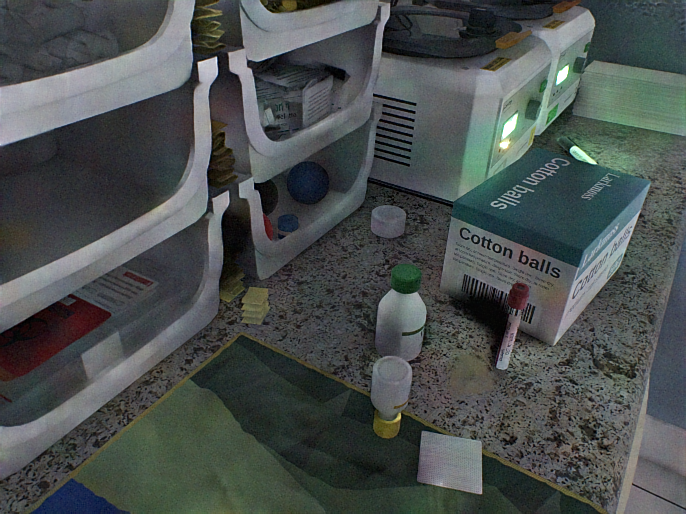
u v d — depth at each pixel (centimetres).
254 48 53.2
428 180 80.8
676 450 152.8
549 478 46.9
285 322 61.5
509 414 52.2
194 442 48.3
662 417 152.0
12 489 44.5
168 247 61.7
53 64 49.7
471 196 61.5
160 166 55.7
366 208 83.1
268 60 73.3
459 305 65.1
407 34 95.6
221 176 55.9
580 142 106.9
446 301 65.6
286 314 62.7
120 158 58.5
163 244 61.9
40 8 54.2
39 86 36.6
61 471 45.8
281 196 84.6
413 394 53.7
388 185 86.0
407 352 56.4
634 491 150.6
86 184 58.6
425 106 75.8
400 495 44.9
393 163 82.5
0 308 39.8
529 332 61.1
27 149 60.6
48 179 59.2
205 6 47.6
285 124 67.8
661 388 148.3
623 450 50.0
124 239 46.5
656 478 154.1
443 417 51.6
